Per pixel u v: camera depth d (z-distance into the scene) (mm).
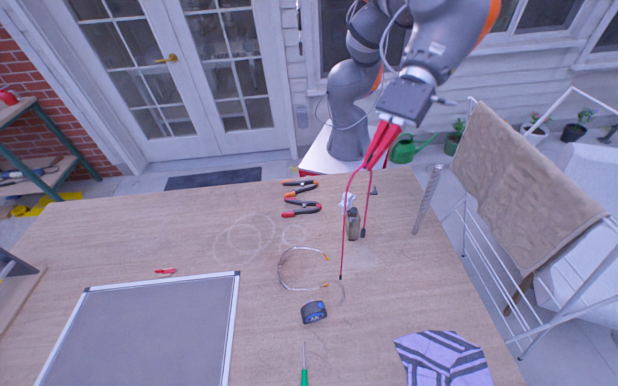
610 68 2252
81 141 2279
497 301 1575
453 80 2202
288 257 897
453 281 808
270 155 2674
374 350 692
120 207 1105
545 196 670
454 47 461
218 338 733
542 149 2516
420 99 476
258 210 1051
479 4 440
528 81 2263
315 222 994
